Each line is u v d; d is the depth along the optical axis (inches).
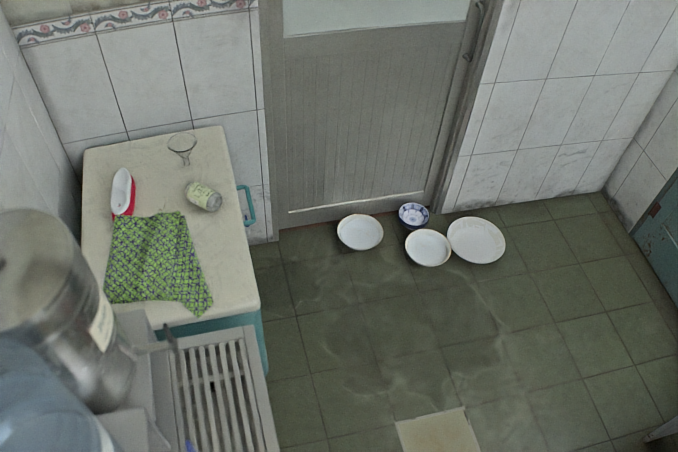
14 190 53.57
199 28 64.61
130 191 65.87
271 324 95.98
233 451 52.11
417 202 108.20
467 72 81.70
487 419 87.16
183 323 59.39
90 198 67.23
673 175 92.12
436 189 104.60
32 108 63.03
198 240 63.65
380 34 73.46
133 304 59.13
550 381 90.58
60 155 72.89
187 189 64.77
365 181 100.29
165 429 50.81
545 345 94.14
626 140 100.48
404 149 95.22
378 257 103.55
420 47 77.14
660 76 87.08
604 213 110.48
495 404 88.49
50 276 31.78
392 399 88.95
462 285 100.60
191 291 59.59
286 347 93.70
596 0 71.76
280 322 96.19
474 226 106.52
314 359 92.57
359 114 86.19
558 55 79.45
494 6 70.30
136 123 74.74
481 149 95.04
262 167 87.95
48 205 64.39
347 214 106.82
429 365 92.11
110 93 69.50
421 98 85.73
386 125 89.43
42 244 32.65
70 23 59.71
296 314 97.04
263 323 96.07
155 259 61.12
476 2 71.50
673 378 90.81
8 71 56.00
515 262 103.35
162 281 59.55
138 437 40.20
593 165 105.38
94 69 65.86
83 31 61.00
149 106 72.85
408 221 106.61
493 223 108.30
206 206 64.18
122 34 62.77
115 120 73.40
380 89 82.61
